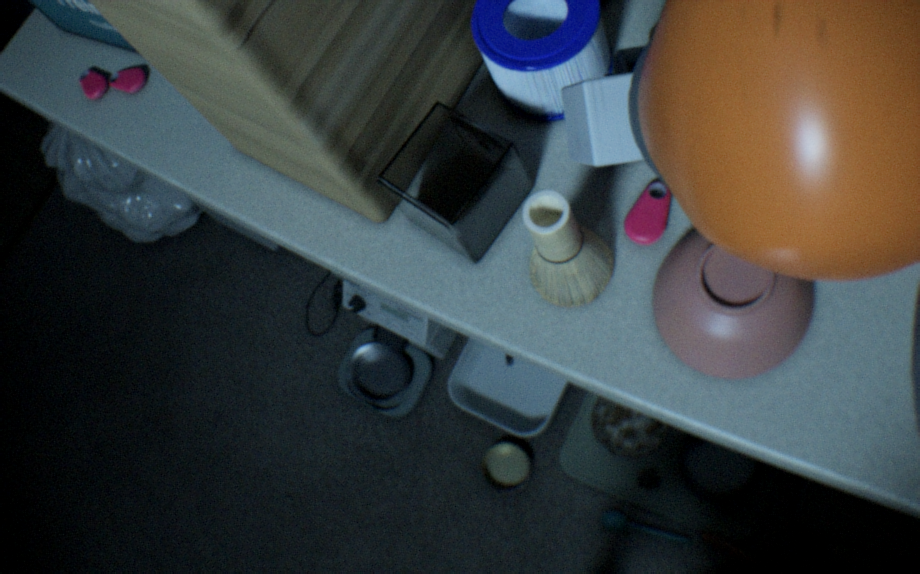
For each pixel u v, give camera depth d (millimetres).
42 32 1013
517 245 611
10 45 1024
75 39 976
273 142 635
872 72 187
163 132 825
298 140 569
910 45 188
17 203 2151
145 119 846
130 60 912
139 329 1759
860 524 838
